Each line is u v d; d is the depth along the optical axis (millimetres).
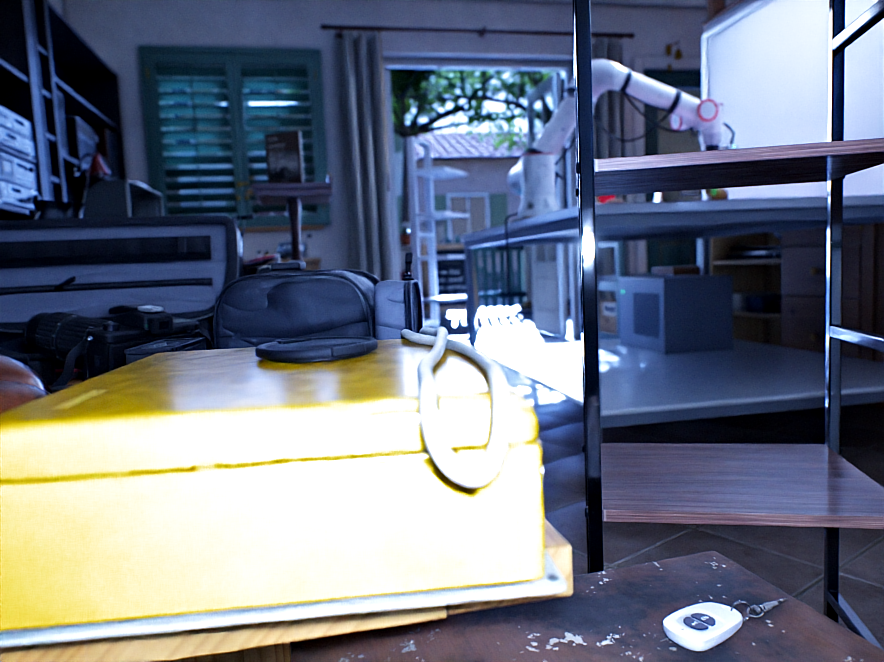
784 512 637
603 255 5179
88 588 280
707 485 721
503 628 468
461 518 295
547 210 2291
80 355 914
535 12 5053
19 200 2776
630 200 5333
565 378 2351
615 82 2337
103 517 278
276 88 4648
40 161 3014
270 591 289
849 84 2495
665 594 504
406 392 307
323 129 4770
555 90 5376
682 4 5259
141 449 278
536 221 2116
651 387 2117
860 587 1264
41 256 1119
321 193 2869
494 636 458
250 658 597
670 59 5294
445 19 4918
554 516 1686
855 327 2663
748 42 3048
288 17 4691
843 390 1943
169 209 4602
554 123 2452
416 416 289
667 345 2814
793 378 2156
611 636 451
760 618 465
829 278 822
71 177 3979
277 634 334
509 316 2371
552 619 476
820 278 2826
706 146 2554
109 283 1131
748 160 607
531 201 2310
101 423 279
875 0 2358
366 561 292
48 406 314
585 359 653
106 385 370
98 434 277
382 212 4800
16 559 276
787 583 1292
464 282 7060
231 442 281
